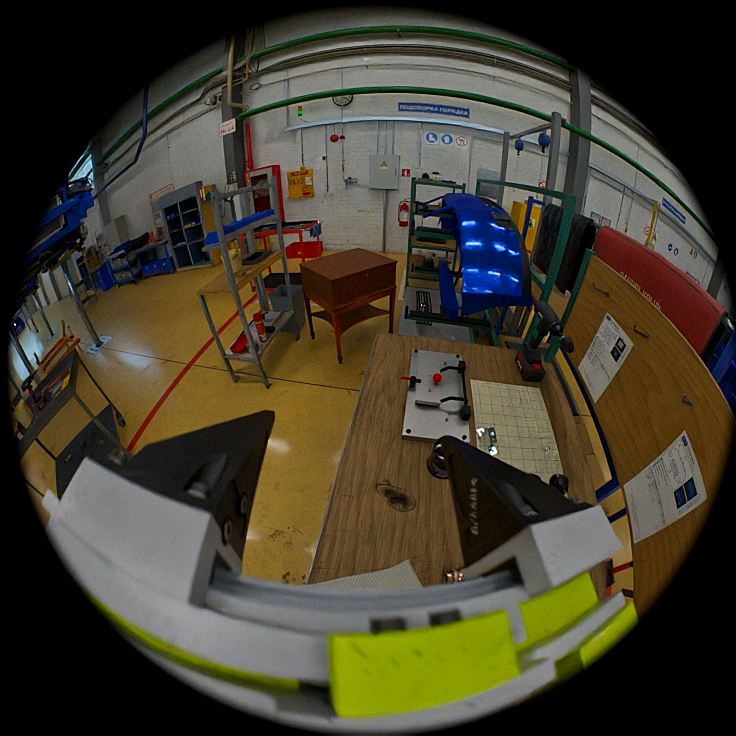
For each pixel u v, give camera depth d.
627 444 0.369
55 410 0.644
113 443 1.131
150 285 4.159
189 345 2.387
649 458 0.287
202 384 1.957
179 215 3.578
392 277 1.980
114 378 1.982
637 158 1.560
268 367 2.121
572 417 0.653
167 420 1.647
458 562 0.401
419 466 0.572
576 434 0.605
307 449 1.559
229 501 0.054
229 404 1.807
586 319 0.592
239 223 1.251
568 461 0.545
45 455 1.002
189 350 2.320
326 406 1.820
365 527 0.467
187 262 4.654
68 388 0.726
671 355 0.259
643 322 0.347
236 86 2.010
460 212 1.029
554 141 0.975
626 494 0.325
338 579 0.382
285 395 1.891
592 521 0.054
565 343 0.562
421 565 0.403
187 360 2.199
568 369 2.116
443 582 0.372
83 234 1.216
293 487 1.363
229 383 1.973
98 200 3.145
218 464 0.060
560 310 1.222
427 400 0.667
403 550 0.429
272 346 2.337
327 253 4.392
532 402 0.705
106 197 3.401
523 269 0.924
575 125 1.751
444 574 0.382
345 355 2.234
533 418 0.660
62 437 1.258
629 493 0.317
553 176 1.175
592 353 0.559
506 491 0.075
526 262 0.925
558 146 0.991
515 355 0.874
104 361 2.216
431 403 0.667
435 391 0.690
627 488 0.329
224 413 1.741
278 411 1.777
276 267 3.957
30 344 3.173
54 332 3.324
